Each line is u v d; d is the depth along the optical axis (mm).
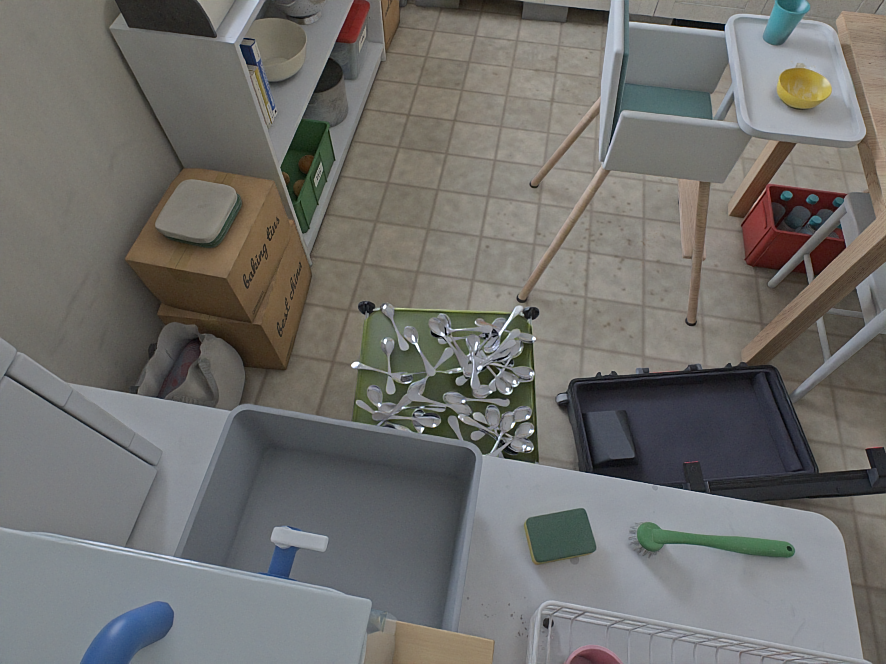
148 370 1421
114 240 1443
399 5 2781
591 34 2699
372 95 2467
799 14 1373
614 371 1729
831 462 1684
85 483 730
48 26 1149
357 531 863
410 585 827
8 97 1085
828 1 2399
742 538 849
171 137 1559
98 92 1310
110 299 1463
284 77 1732
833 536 871
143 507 881
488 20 2745
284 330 1753
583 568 845
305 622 331
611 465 1619
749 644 733
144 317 1618
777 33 1429
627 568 845
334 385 1789
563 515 851
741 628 808
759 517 884
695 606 821
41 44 1139
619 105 1386
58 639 325
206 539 774
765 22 1502
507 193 2195
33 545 350
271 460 916
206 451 926
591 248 2068
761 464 1648
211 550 790
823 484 1213
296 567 837
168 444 931
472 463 810
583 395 1749
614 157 1461
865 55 1441
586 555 854
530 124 2388
